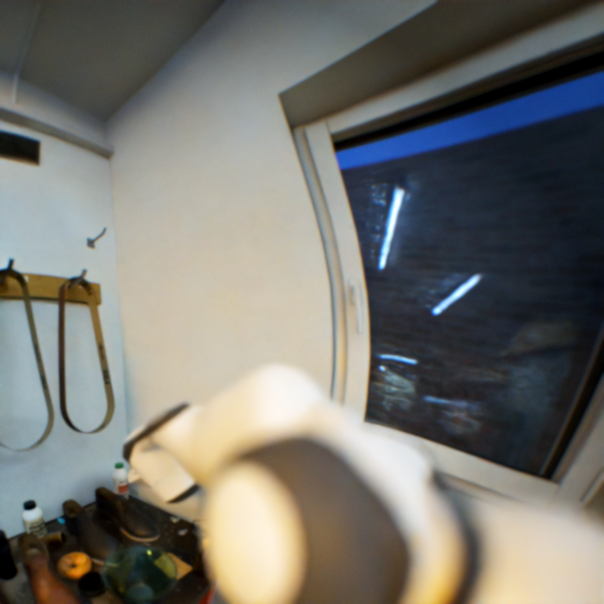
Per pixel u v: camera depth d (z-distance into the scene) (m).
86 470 0.885
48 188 0.412
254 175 0.234
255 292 0.426
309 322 0.365
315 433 0.082
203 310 0.549
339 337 0.391
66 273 0.598
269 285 0.393
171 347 0.675
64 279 0.585
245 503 0.086
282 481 0.074
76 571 0.549
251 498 0.084
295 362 0.428
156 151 0.328
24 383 0.642
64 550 0.661
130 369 0.838
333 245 0.273
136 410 0.886
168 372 0.718
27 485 0.741
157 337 0.699
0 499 0.689
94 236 0.595
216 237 0.417
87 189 0.484
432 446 0.257
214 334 0.556
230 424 0.181
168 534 0.704
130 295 0.710
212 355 0.586
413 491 0.053
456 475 0.206
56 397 0.724
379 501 0.052
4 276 0.446
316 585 0.058
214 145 0.223
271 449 0.084
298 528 0.065
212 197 0.349
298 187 0.190
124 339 0.808
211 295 0.513
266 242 0.338
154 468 0.460
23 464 0.713
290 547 0.067
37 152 0.298
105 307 0.731
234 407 0.176
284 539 0.069
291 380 0.142
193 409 0.292
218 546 0.101
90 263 0.632
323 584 0.057
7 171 0.302
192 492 0.469
